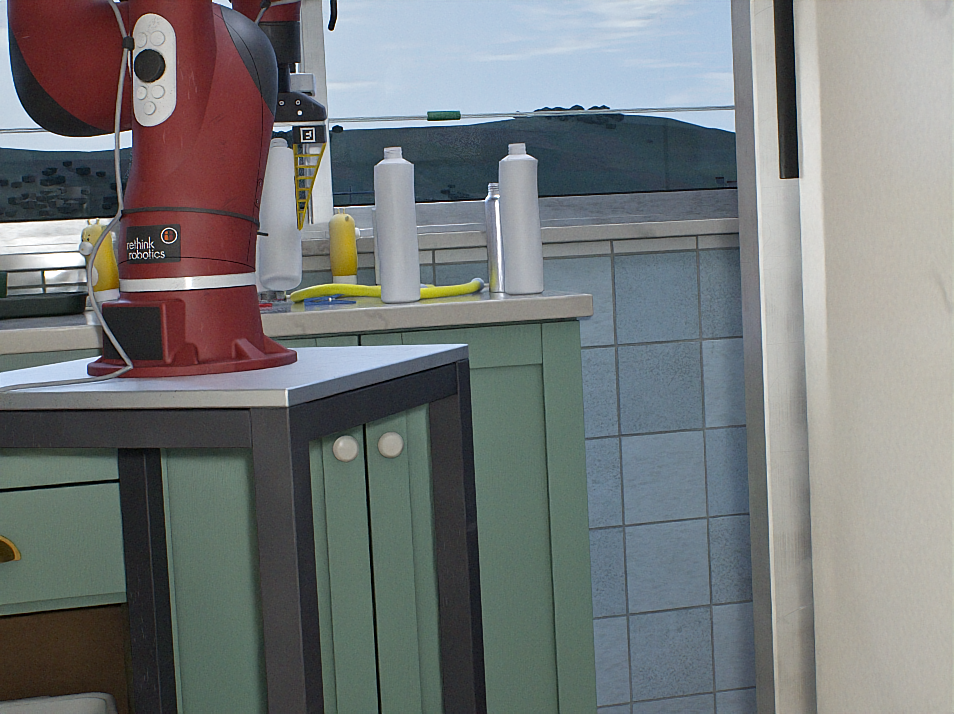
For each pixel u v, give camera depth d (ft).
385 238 7.107
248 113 5.287
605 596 8.806
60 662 8.016
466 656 5.821
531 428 7.173
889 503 3.310
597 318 8.696
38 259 7.900
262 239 6.876
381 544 7.005
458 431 5.753
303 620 4.542
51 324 6.749
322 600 6.981
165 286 5.159
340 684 6.997
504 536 7.172
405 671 7.068
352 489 6.957
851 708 3.536
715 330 8.875
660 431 8.832
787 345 3.670
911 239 3.154
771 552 3.696
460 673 5.835
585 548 7.245
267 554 4.541
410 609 7.056
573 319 7.229
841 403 3.485
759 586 3.767
